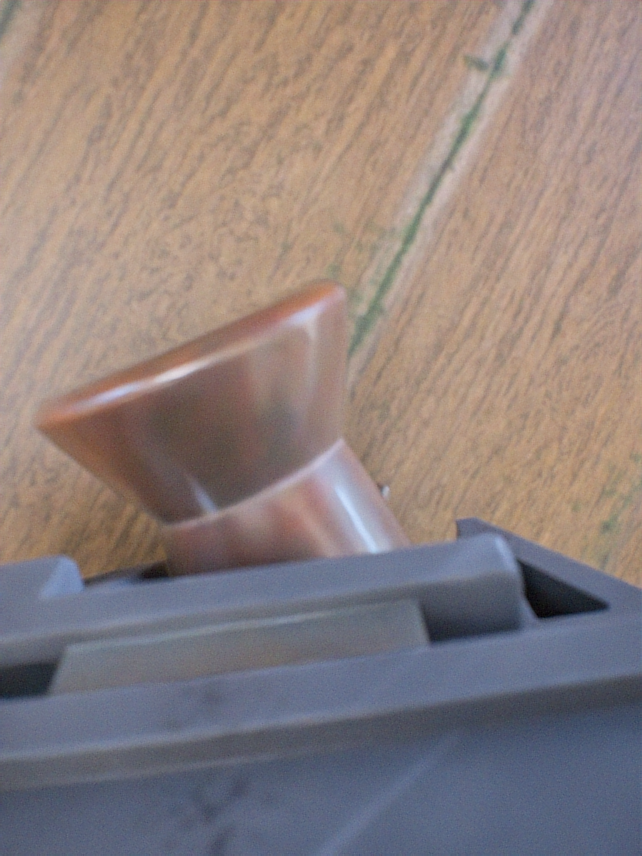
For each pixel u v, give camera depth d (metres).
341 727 0.058
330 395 0.110
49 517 0.145
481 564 0.074
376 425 0.164
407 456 0.168
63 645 0.075
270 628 0.073
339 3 0.149
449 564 0.075
